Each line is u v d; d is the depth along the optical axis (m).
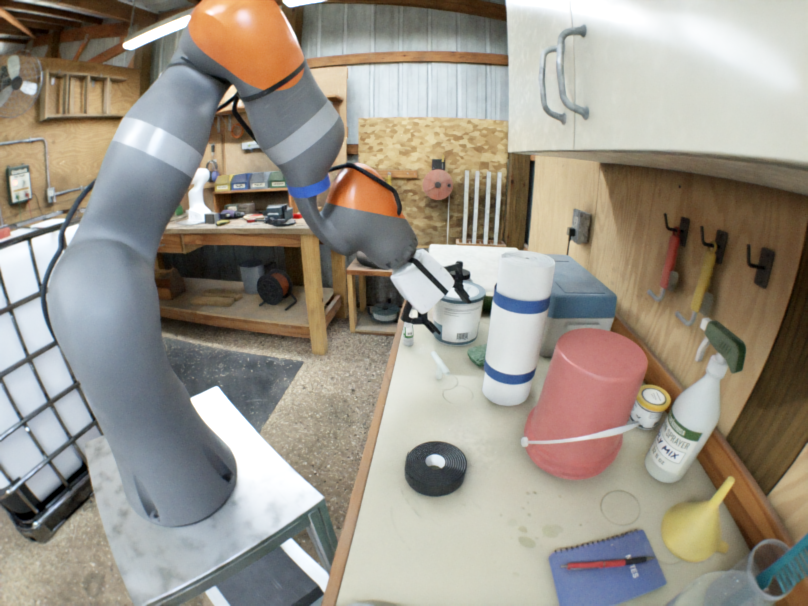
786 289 0.269
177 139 0.332
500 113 2.397
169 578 0.258
